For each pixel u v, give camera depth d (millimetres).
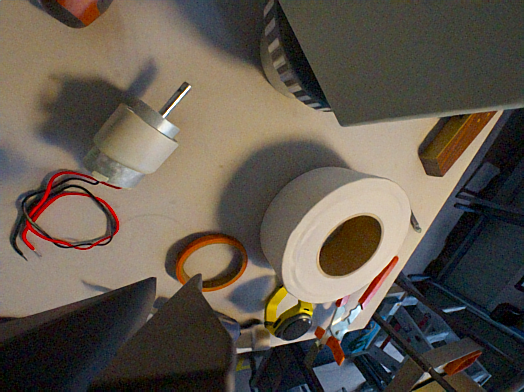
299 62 95
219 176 169
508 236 1715
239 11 130
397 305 963
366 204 170
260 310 259
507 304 1560
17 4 98
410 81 66
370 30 63
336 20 68
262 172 182
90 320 60
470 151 285
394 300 963
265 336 243
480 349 761
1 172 120
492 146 1602
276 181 191
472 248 1900
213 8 125
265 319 242
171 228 172
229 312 240
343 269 208
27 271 146
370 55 69
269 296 254
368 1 57
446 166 247
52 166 128
